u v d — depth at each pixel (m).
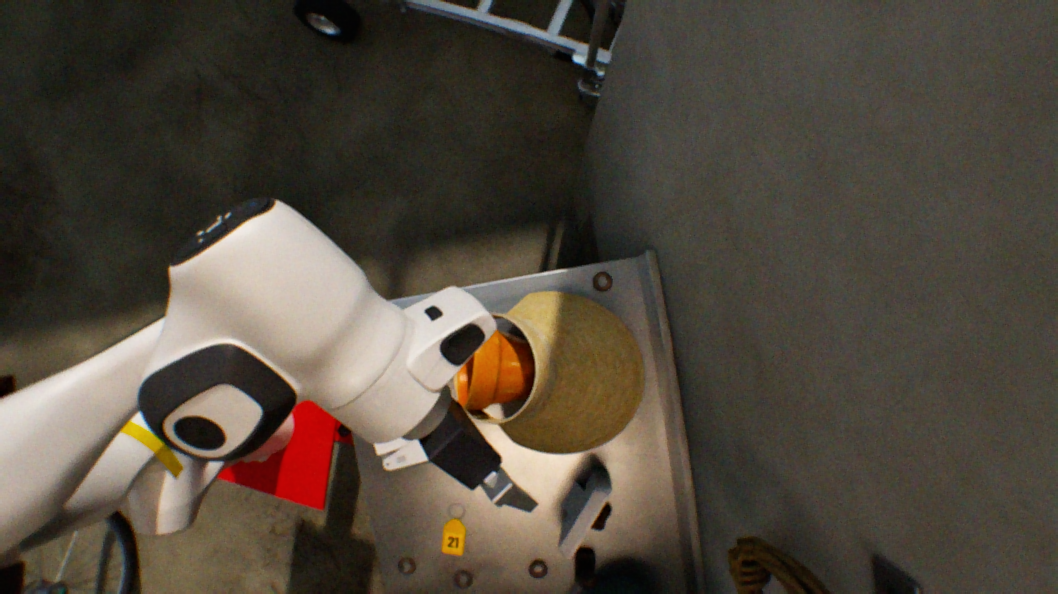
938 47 0.189
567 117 1.734
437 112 1.751
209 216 1.764
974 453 0.207
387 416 0.304
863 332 0.284
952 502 0.223
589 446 0.738
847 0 0.235
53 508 0.311
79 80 1.819
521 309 0.790
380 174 1.747
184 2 1.819
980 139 0.179
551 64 1.746
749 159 0.400
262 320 0.250
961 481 0.216
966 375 0.206
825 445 0.346
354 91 1.767
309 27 1.699
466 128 1.745
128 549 1.672
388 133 1.754
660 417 0.831
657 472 0.826
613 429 0.717
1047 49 0.153
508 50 1.755
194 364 0.250
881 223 0.250
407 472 0.840
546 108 1.739
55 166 1.804
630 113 0.750
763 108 0.355
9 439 0.291
